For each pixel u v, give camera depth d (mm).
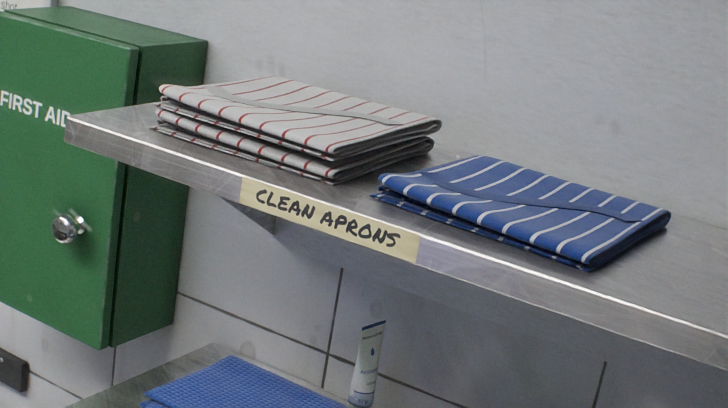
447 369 1150
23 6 1343
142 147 932
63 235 1163
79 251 1199
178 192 1258
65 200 1197
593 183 1038
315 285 1213
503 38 1058
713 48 959
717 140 972
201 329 1305
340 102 1055
